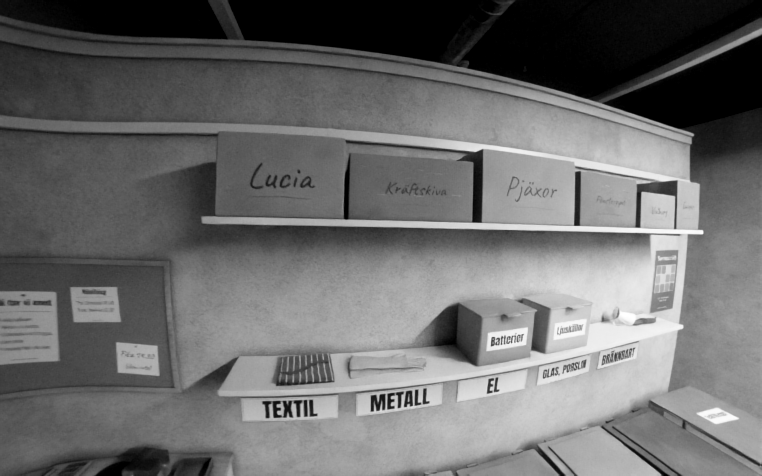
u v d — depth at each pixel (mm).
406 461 1198
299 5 1747
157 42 883
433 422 1217
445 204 873
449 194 874
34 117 825
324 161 789
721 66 1979
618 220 1064
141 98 905
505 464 1123
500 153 908
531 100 1261
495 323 1009
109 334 899
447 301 1202
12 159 816
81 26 1768
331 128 1040
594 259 1388
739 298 1957
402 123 1127
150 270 931
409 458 1201
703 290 2197
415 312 1172
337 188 801
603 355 1442
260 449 1050
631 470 1011
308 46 1006
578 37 1881
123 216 911
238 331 1021
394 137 1095
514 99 1239
